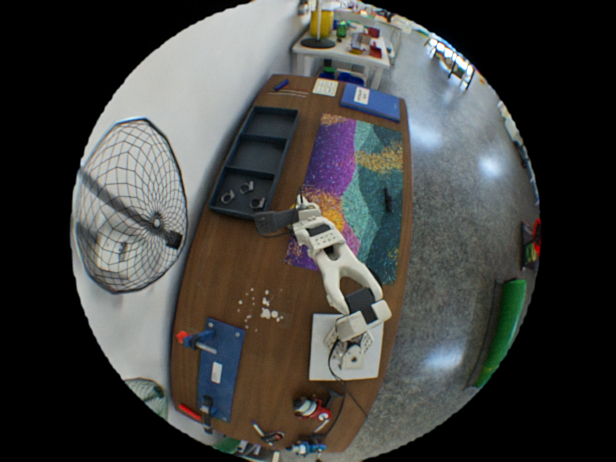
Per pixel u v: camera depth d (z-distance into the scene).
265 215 0.377
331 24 0.775
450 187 1.560
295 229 0.382
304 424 0.390
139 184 0.305
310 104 0.664
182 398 0.390
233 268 0.510
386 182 0.579
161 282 0.429
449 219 1.476
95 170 0.172
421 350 1.201
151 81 0.215
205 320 0.471
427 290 1.325
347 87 0.682
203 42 0.279
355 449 0.907
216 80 0.427
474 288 1.316
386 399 1.095
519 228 1.476
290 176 0.580
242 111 0.651
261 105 0.663
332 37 0.881
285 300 0.491
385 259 0.518
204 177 0.550
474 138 1.783
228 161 0.563
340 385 0.430
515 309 0.880
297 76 0.719
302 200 0.434
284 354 0.454
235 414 0.392
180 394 0.394
